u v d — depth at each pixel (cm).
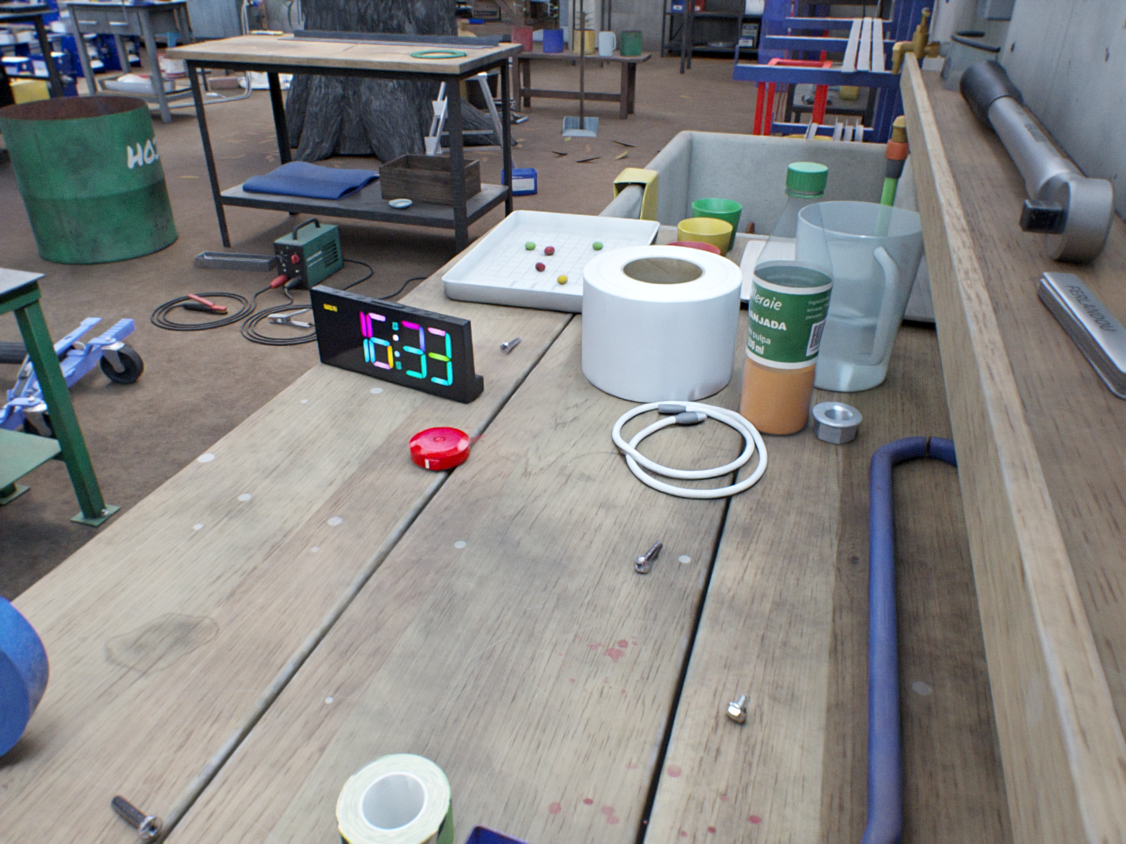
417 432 76.1
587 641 53.9
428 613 56.0
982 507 23.3
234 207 441.4
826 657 52.8
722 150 201.3
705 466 71.5
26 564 194.2
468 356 78.4
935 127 59.1
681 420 76.6
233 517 65.0
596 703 49.6
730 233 108.6
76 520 207.7
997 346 28.0
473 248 119.8
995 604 20.4
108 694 50.0
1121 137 48.6
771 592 58.0
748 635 54.4
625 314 77.2
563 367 87.5
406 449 73.6
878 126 378.2
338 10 509.8
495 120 501.3
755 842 42.1
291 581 58.7
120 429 246.4
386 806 40.4
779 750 46.8
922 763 46.1
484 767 45.8
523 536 63.2
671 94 748.7
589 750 46.8
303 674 51.4
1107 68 53.4
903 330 96.0
